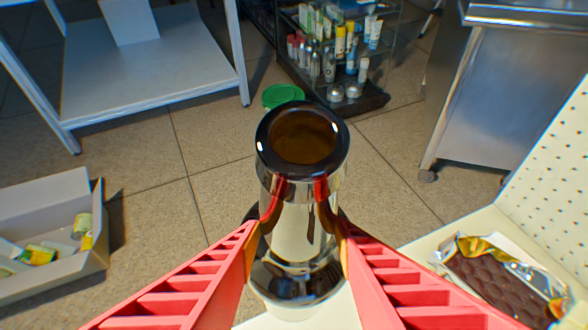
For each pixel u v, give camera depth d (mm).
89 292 1256
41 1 3415
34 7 3301
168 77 1900
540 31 1002
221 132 1908
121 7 2043
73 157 1777
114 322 60
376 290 69
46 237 1425
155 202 1556
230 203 1546
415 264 83
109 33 2321
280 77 2319
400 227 1442
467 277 518
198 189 1609
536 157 520
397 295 69
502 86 1159
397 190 1589
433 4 3020
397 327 54
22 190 1355
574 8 1184
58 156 1784
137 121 1990
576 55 1025
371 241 106
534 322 470
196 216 1497
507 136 1297
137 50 2137
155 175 1677
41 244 1401
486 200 1540
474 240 551
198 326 59
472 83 1181
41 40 2778
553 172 502
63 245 1375
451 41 1373
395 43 2659
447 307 61
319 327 476
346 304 499
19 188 1356
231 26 1682
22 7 3305
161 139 1871
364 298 78
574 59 1035
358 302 88
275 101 1735
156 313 69
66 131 1672
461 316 59
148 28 2191
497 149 1353
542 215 542
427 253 556
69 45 2199
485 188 1590
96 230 1215
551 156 497
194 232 1437
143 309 69
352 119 1977
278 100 1732
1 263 1209
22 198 1345
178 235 1428
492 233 562
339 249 121
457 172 1666
